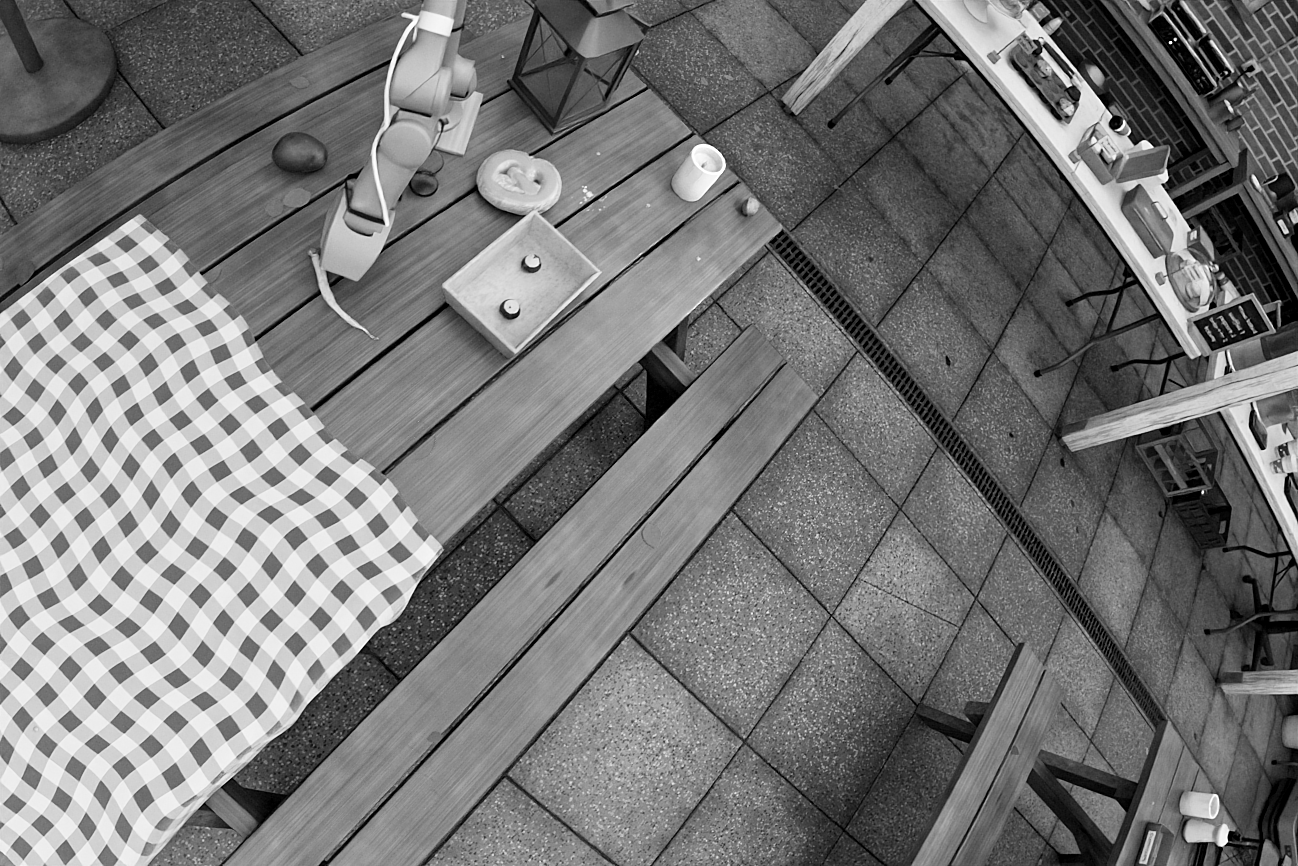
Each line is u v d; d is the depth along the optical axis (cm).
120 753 68.7
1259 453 224.8
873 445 230.1
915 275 264.8
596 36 100.9
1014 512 254.2
